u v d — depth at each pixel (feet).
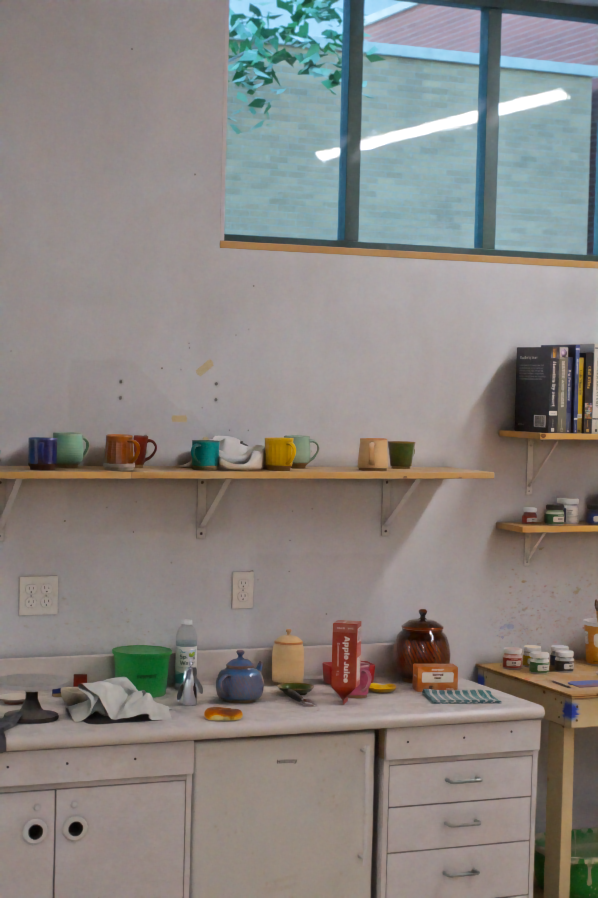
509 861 16.881
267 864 15.985
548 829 17.548
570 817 17.371
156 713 15.774
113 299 17.146
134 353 17.255
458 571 18.776
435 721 16.388
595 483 19.395
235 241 17.612
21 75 16.692
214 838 15.770
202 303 17.507
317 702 16.774
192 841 15.703
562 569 19.280
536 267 18.979
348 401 18.180
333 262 18.042
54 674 17.016
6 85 16.640
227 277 17.598
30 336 16.841
